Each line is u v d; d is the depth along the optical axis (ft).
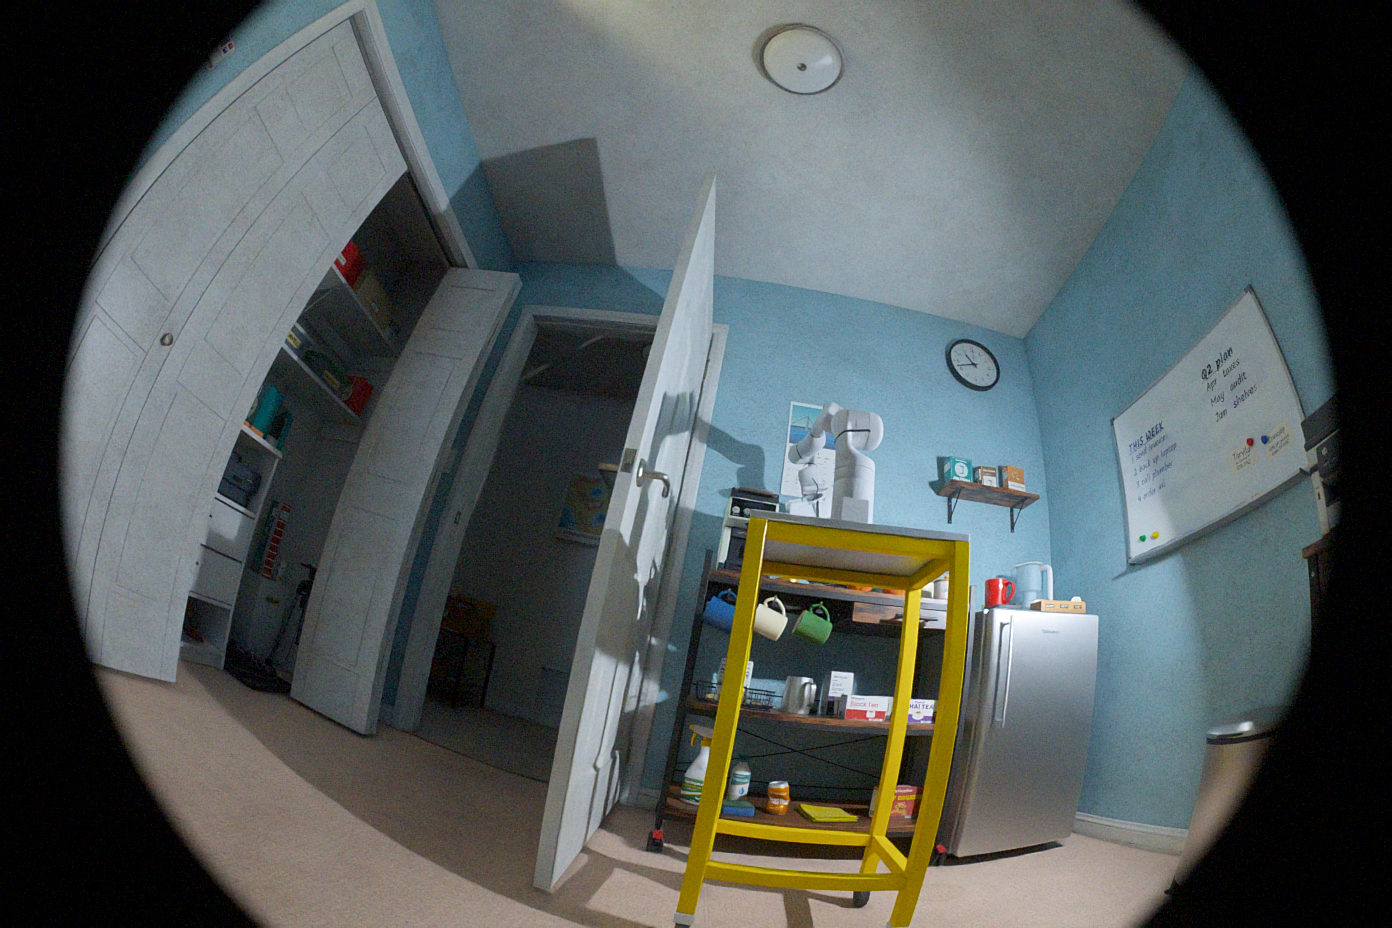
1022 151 4.642
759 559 2.905
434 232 6.159
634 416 3.696
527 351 8.020
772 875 2.118
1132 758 3.269
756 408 7.182
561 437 12.155
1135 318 4.572
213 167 2.176
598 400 12.564
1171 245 3.643
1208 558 3.049
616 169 6.435
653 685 5.642
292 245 3.578
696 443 6.911
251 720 2.970
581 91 5.206
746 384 7.343
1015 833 3.334
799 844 4.278
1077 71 3.236
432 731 5.889
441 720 6.804
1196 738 2.450
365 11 2.774
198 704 2.472
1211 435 3.169
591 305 7.986
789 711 4.638
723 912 2.523
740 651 2.695
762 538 2.955
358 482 5.394
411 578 6.163
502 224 7.632
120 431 1.923
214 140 2.032
